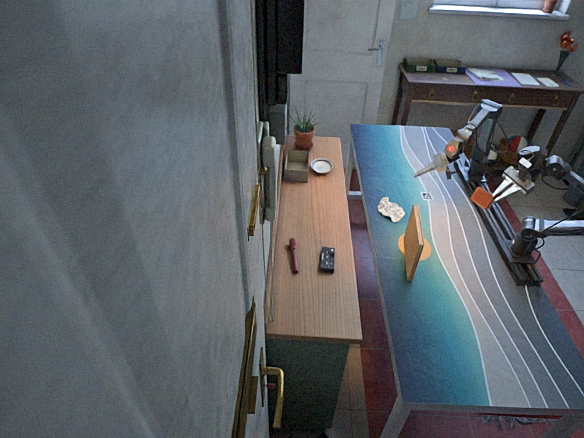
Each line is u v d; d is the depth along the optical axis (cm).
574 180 128.9
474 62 294.4
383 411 184.8
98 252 14.8
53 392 11.2
